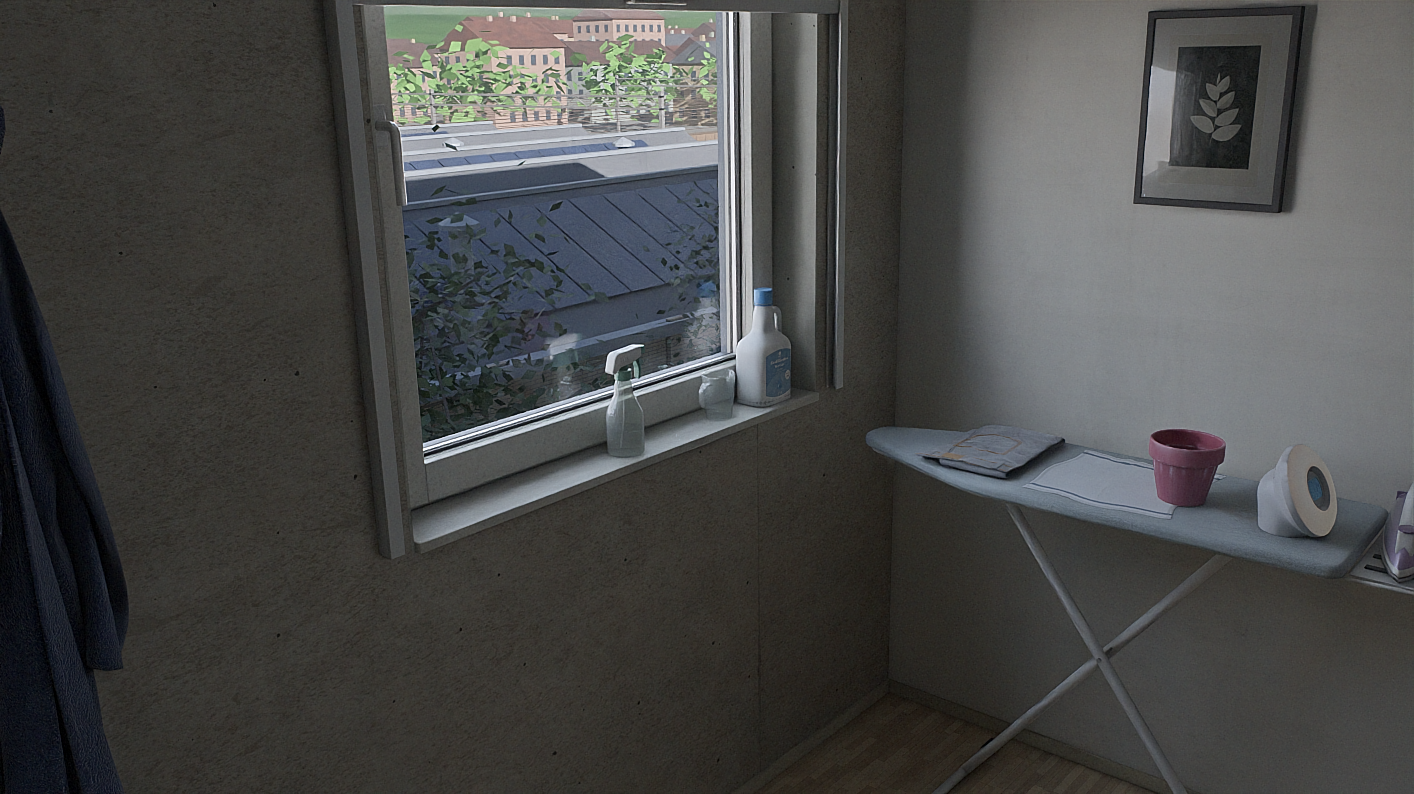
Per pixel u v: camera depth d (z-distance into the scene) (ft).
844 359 9.632
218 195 5.427
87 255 5.036
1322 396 8.084
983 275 9.537
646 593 8.223
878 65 9.295
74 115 4.904
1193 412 8.682
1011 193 9.223
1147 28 8.217
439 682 6.927
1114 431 9.112
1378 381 7.838
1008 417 9.677
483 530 6.988
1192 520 7.548
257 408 5.753
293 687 6.175
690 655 8.726
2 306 4.473
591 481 7.543
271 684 6.071
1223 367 8.470
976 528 10.114
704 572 8.686
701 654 8.827
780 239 9.257
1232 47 7.902
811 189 8.961
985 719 10.457
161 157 5.203
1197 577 8.089
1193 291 8.487
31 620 4.585
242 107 5.443
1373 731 8.360
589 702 7.961
